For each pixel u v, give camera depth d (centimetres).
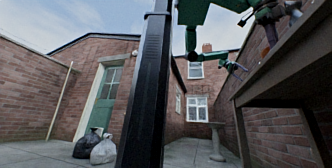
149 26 36.6
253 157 155.0
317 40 23.6
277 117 103.3
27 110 218.9
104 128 247.0
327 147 62.9
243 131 73.6
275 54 33.4
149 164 22.3
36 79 232.9
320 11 21.1
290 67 30.9
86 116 264.2
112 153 141.0
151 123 25.2
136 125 25.2
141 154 23.0
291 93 63.1
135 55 272.1
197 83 669.3
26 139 216.1
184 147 279.8
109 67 316.7
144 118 25.7
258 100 78.7
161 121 26.8
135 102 27.2
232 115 250.5
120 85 255.0
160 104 27.8
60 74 273.4
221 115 385.9
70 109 274.4
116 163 23.9
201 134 562.0
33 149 165.6
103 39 347.4
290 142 89.0
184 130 592.5
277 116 103.3
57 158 137.6
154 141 24.3
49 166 114.2
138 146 23.5
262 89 45.2
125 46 302.1
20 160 123.1
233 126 246.2
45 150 165.5
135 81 29.8
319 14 21.6
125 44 305.5
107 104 268.5
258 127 138.0
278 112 101.5
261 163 134.6
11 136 199.3
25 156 135.9
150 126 24.9
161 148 25.1
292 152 87.6
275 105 74.8
